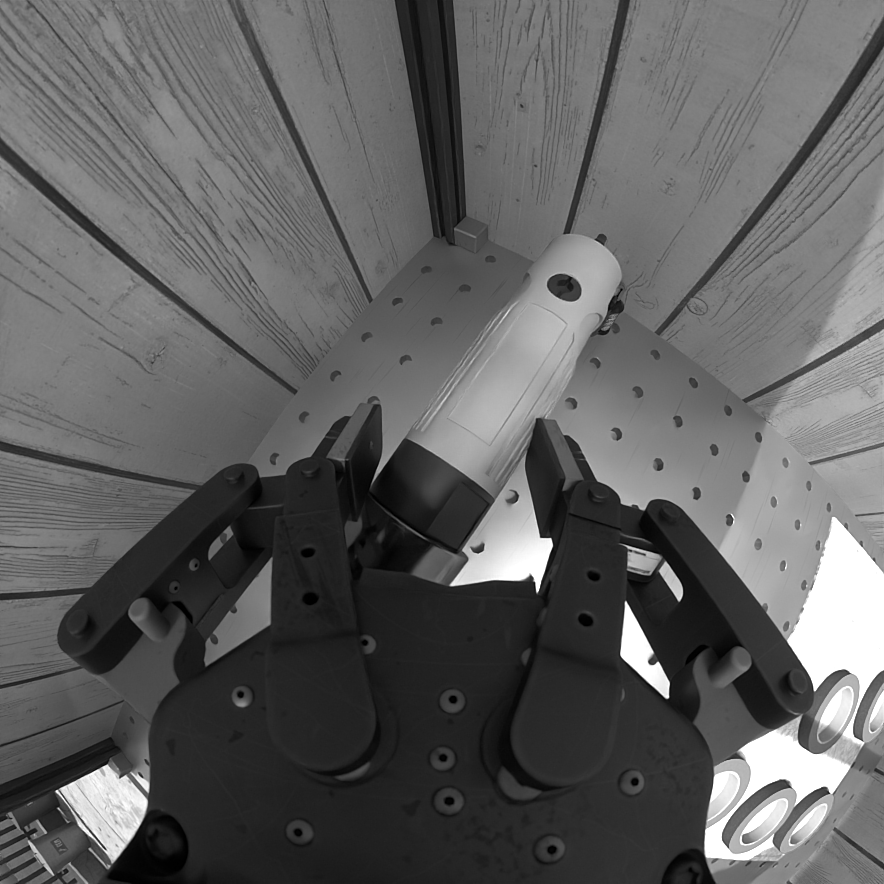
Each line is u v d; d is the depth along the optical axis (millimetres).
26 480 111
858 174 63
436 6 111
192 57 71
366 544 97
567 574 50
